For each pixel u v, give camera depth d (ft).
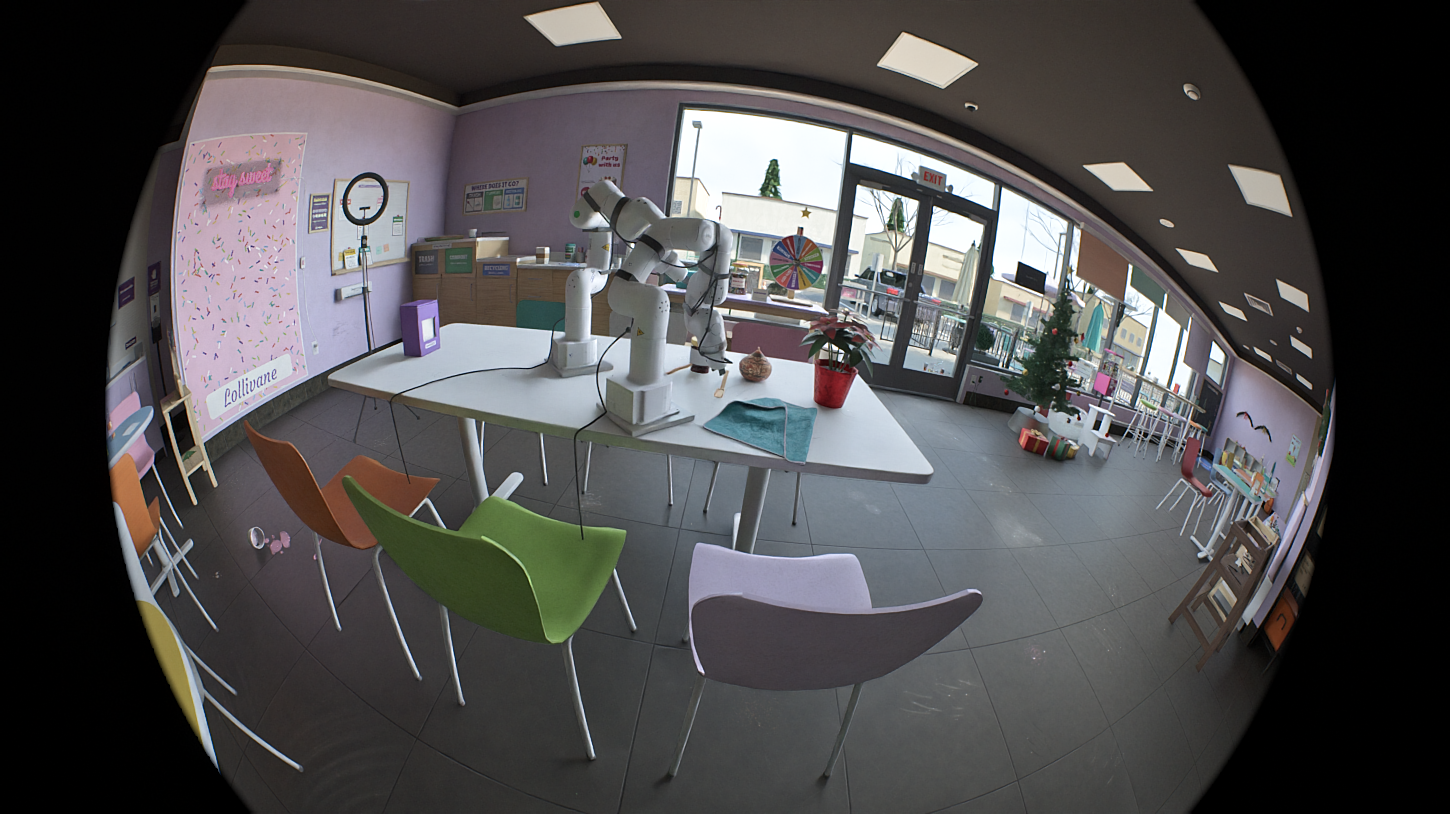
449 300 10.597
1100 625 3.296
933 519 6.123
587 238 11.600
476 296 10.522
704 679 2.106
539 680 2.866
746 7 5.477
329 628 2.225
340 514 2.321
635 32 6.764
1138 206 6.522
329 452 4.946
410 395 2.667
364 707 1.723
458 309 10.703
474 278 10.304
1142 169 4.536
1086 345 21.829
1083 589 4.113
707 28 6.566
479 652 2.925
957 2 3.356
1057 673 2.816
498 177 10.787
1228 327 7.643
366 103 5.421
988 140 8.747
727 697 3.079
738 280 10.746
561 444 7.038
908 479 2.613
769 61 8.077
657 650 3.505
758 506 4.213
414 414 6.788
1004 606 4.108
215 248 2.122
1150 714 1.385
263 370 4.595
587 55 7.893
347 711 1.556
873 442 3.018
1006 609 4.049
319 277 6.192
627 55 8.106
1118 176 5.870
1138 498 6.905
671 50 7.848
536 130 10.160
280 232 4.248
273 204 3.672
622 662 3.293
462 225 11.444
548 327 6.417
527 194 11.027
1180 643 2.061
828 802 2.025
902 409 11.315
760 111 9.977
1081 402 12.335
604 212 3.140
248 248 3.279
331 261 6.485
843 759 2.433
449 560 1.377
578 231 11.518
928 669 3.334
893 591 4.538
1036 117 5.975
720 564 2.894
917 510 6.364
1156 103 2.027
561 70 8.724
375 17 2.692
